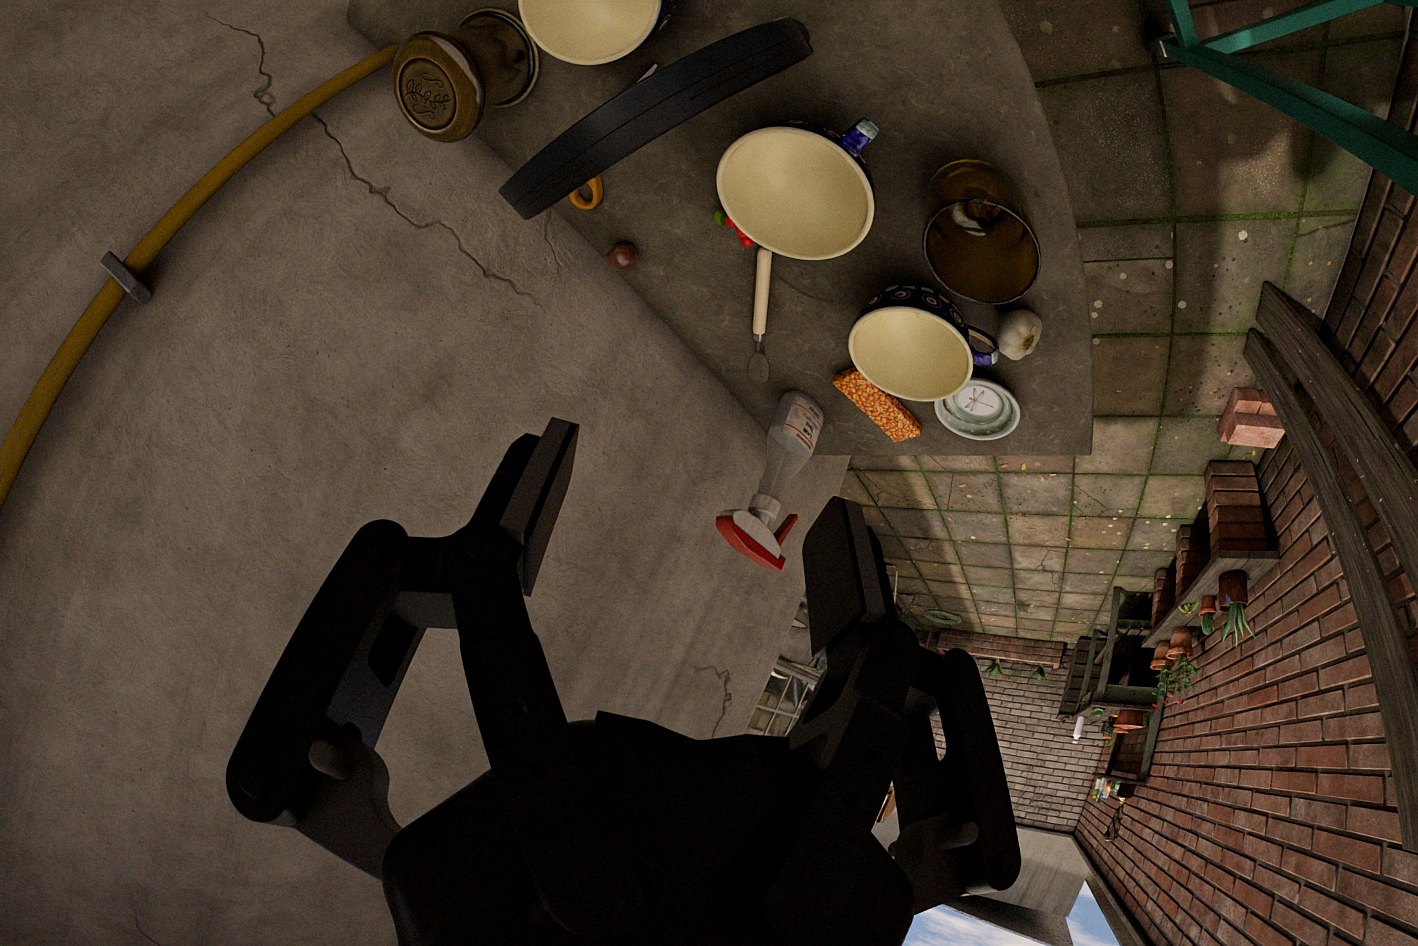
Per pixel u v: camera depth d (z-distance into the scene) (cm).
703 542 59.9
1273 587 57.8
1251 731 48.2
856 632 9.1
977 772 6.2
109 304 10.1
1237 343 59.6
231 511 21.7
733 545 50.0
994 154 20.5
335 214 26.4
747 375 57.2
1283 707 37.0
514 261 40.8
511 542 8.1
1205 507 110.8
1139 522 147.8
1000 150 19.9
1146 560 165.2
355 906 21.0
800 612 269.0
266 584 23.8
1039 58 45.8
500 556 7.2
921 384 38.1
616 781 5.2
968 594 321.4
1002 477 182.1
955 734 7.0
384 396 32.6
